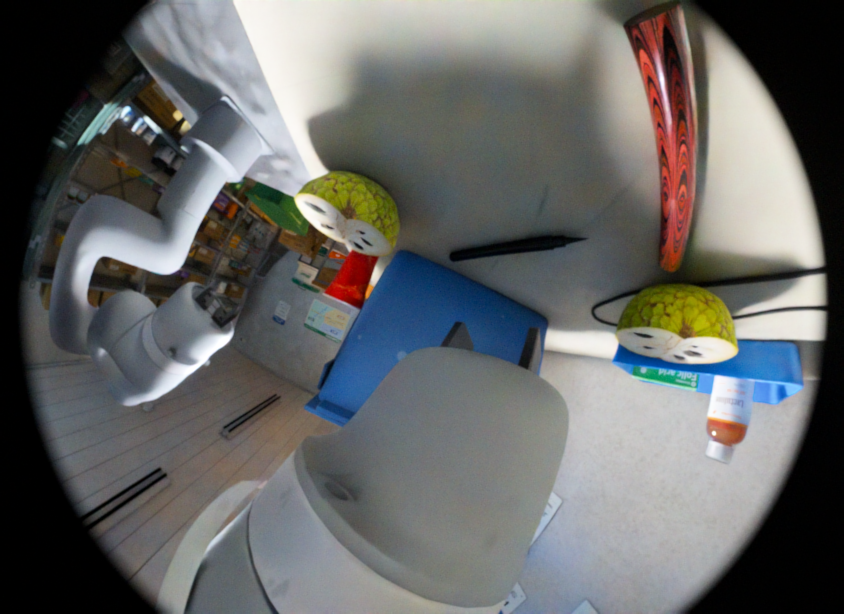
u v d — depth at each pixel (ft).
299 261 9.571
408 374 0.201
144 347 0.264
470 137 0.283
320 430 7.610
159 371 0.298
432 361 0.200
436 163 0.378
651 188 0.173
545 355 2.038
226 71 0.282
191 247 4.531
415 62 0.172
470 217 0.523
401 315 0.869
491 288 0.985
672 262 0.208
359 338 0.821
